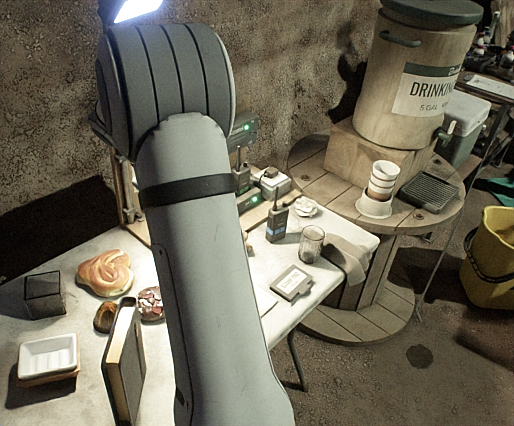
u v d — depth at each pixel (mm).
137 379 880
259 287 1192
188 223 313
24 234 1627
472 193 3020
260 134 2454
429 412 1749
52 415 878
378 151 1567
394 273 2286
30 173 1642
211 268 317
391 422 1704
